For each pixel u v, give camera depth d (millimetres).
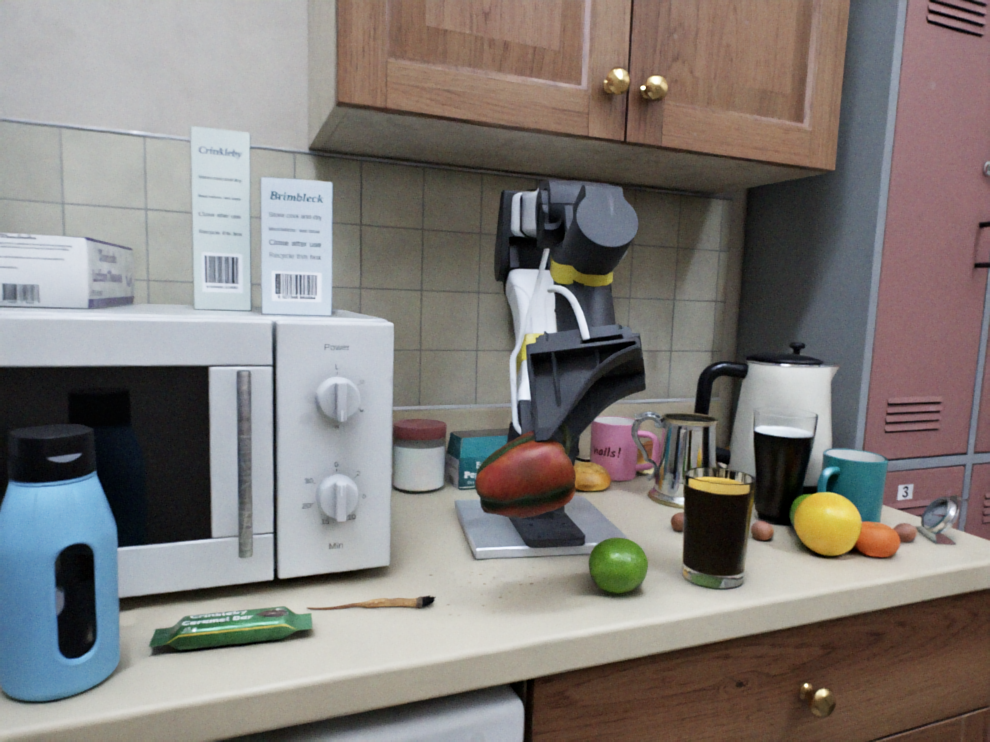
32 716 473
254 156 1023
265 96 1027
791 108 1037
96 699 495
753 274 1364
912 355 1172
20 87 913
